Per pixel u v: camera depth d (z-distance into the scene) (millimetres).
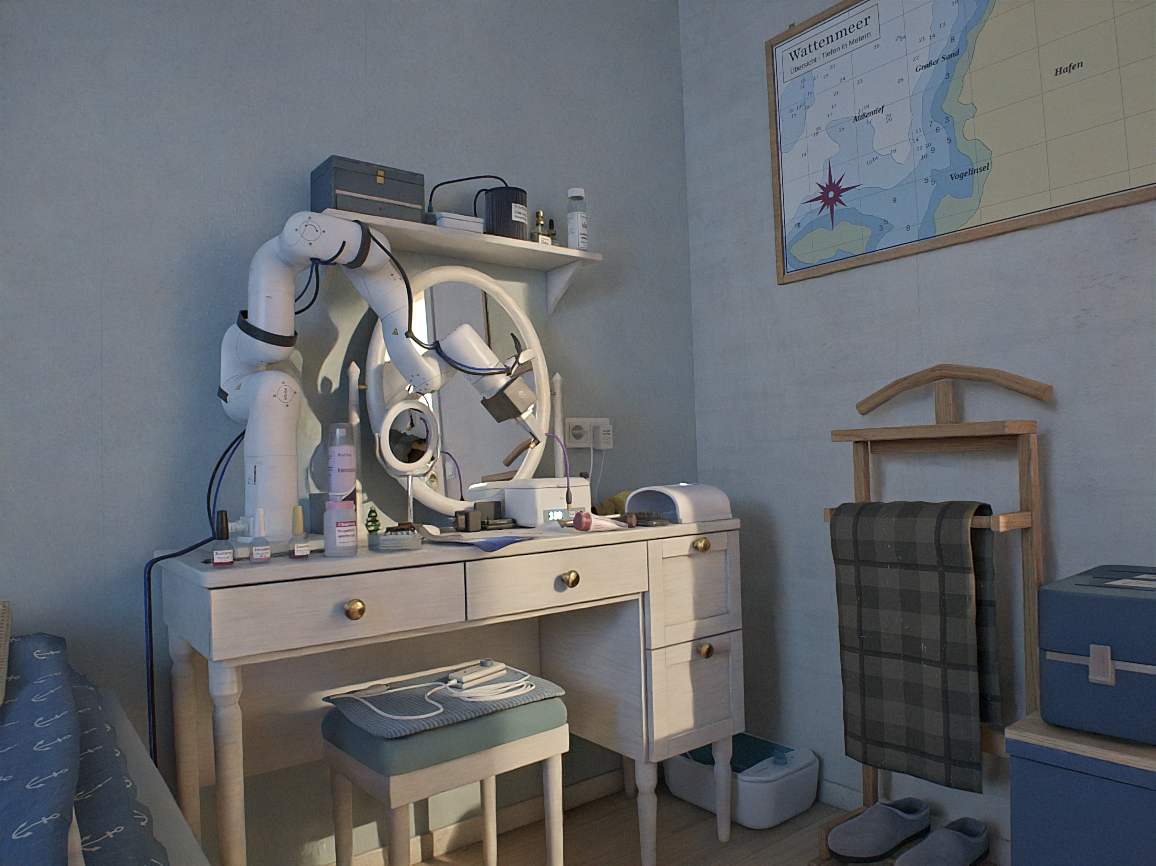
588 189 2160
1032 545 1441
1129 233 1453
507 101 2008
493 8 1994
